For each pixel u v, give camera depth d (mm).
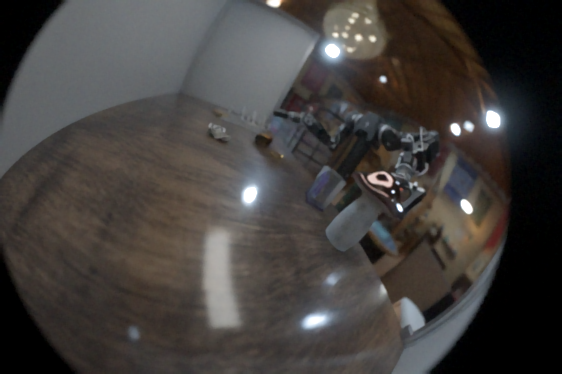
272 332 105
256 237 219
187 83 1008
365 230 244
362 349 82
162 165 246
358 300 173
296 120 758
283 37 868
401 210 179
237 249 186
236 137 590
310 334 110
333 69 4985
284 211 313
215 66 968
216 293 125
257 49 924
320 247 264
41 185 59
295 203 366
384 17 1113
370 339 97
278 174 470
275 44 906
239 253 182
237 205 260
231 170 351
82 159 142
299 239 258
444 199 2023
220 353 71
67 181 102
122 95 353
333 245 283
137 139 267
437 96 1563
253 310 123
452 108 1154
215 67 973
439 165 2326
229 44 872
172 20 327
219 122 676
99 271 74
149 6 162
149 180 203
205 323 93
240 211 251
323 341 101
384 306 166
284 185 423
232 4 635
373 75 3870
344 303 162
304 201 400
